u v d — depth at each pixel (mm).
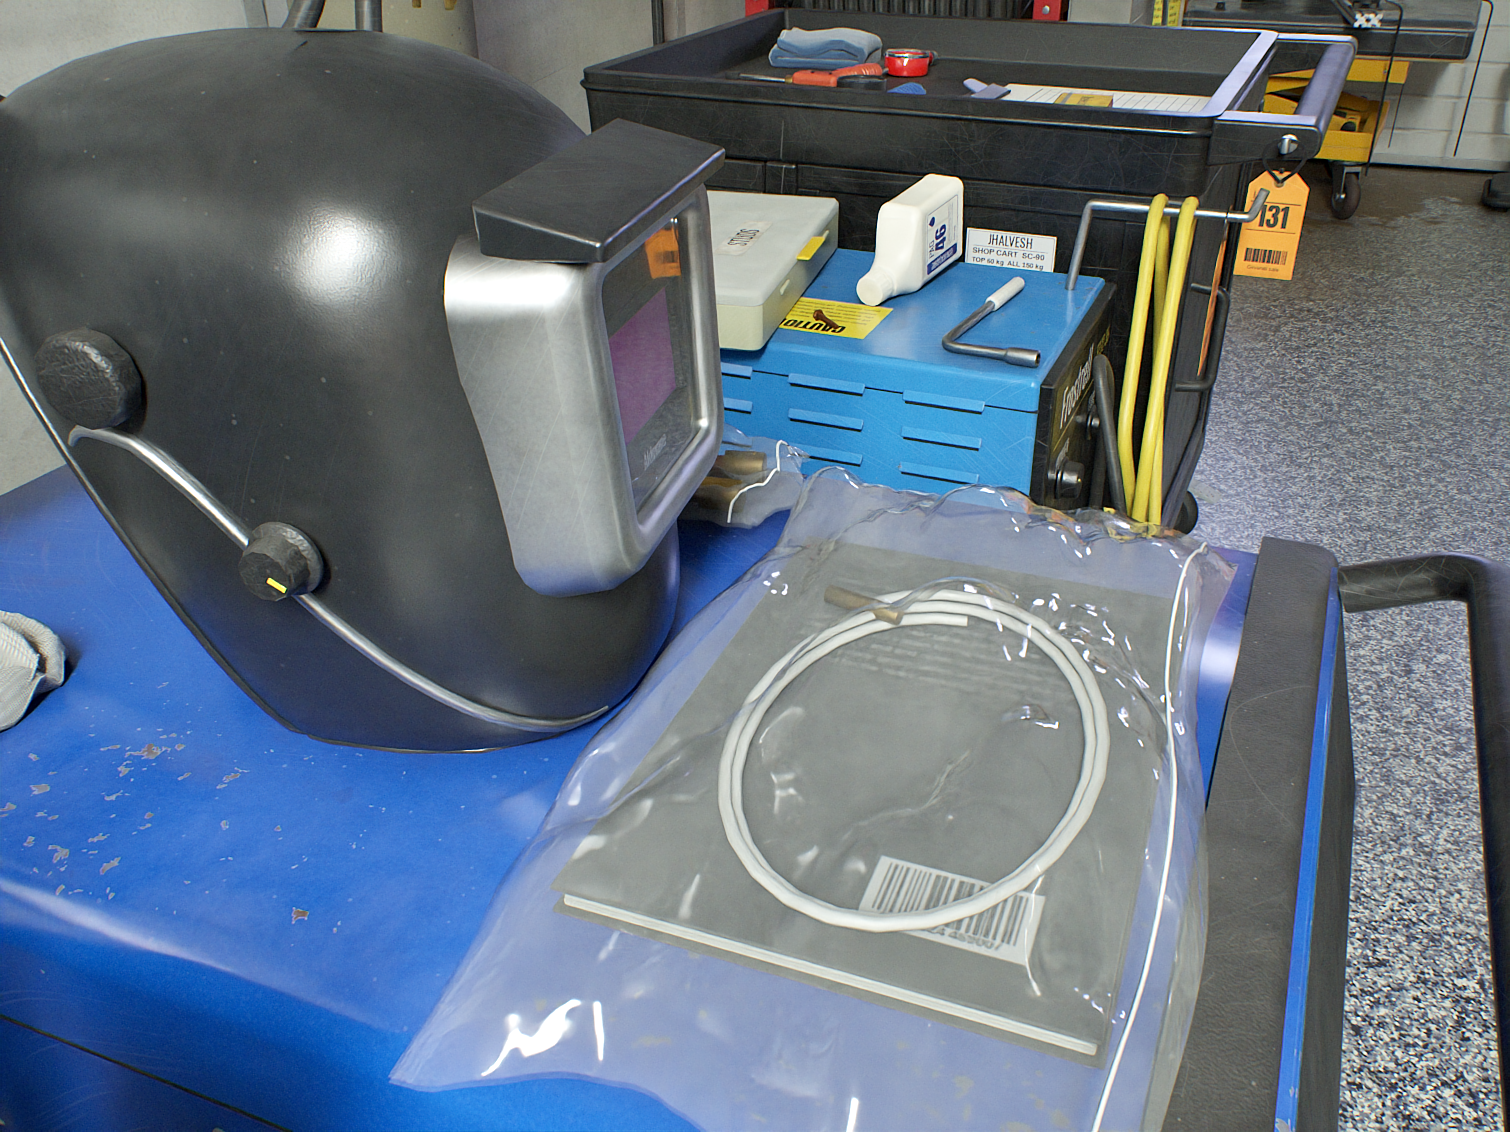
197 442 513
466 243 490
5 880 547
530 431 509
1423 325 2991
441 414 503
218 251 482
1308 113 1365
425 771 593
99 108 508
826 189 1541
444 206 493
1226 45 1829
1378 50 3472
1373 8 3336
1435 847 1510
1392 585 700
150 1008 520
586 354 495
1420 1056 1262
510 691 573
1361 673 1808
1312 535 2147
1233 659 666
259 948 506
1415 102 4143
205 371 497
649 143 583
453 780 587
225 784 586
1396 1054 1264
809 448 1253
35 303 514
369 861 543
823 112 1493
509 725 581
